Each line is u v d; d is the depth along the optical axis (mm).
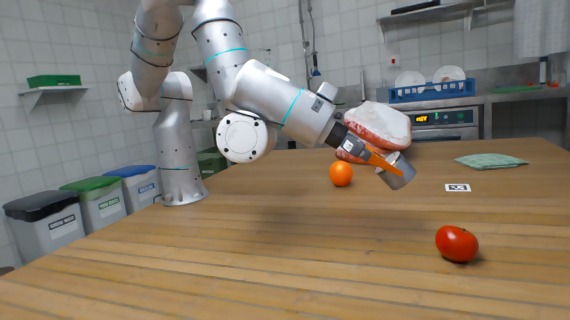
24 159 2248
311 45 2829
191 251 702
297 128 594
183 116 1023
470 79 1910
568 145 2186
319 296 494
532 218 653
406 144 1194
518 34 1951
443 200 804
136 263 679
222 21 687
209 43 689
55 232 2052
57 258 754
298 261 604
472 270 510
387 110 1373
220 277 583
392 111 1380
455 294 460
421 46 2481
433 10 2210
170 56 860
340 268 563
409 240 629
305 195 977
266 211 885
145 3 707
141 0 715
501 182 876
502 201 753
